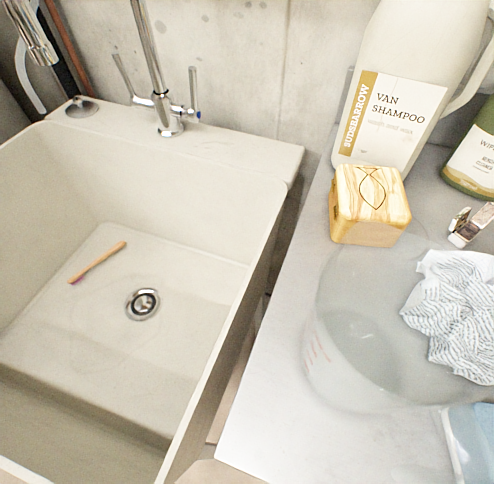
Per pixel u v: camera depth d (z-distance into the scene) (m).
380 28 0.315
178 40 0.569
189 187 0.618
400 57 0.315
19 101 0.871
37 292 0.705
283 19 0.483
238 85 0.599
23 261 0.653
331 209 0.407
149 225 0.788
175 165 0.583
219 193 0.600
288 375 0.292
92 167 0.681
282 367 0.296
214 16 0.515
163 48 0.592
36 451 0.324
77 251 0.784
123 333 0.659
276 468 0.248
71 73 0.685
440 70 0.311
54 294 0.711
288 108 0.601
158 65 0.495
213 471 0.944
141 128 0.605
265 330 0.319
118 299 0.707
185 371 0.614
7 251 0.615
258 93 0.598
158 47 0.594
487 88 0.463
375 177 0.381
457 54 0.300
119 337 0.653
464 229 0.409
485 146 0.397
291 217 0.864
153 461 0.477
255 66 0.558
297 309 0.334
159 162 0.592
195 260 0.779
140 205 0.731
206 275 0.752
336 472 0.247
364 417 0.272
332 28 0.470
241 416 0.270
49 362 0.618
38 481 0.269
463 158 0.428
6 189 0.583
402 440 0.262
